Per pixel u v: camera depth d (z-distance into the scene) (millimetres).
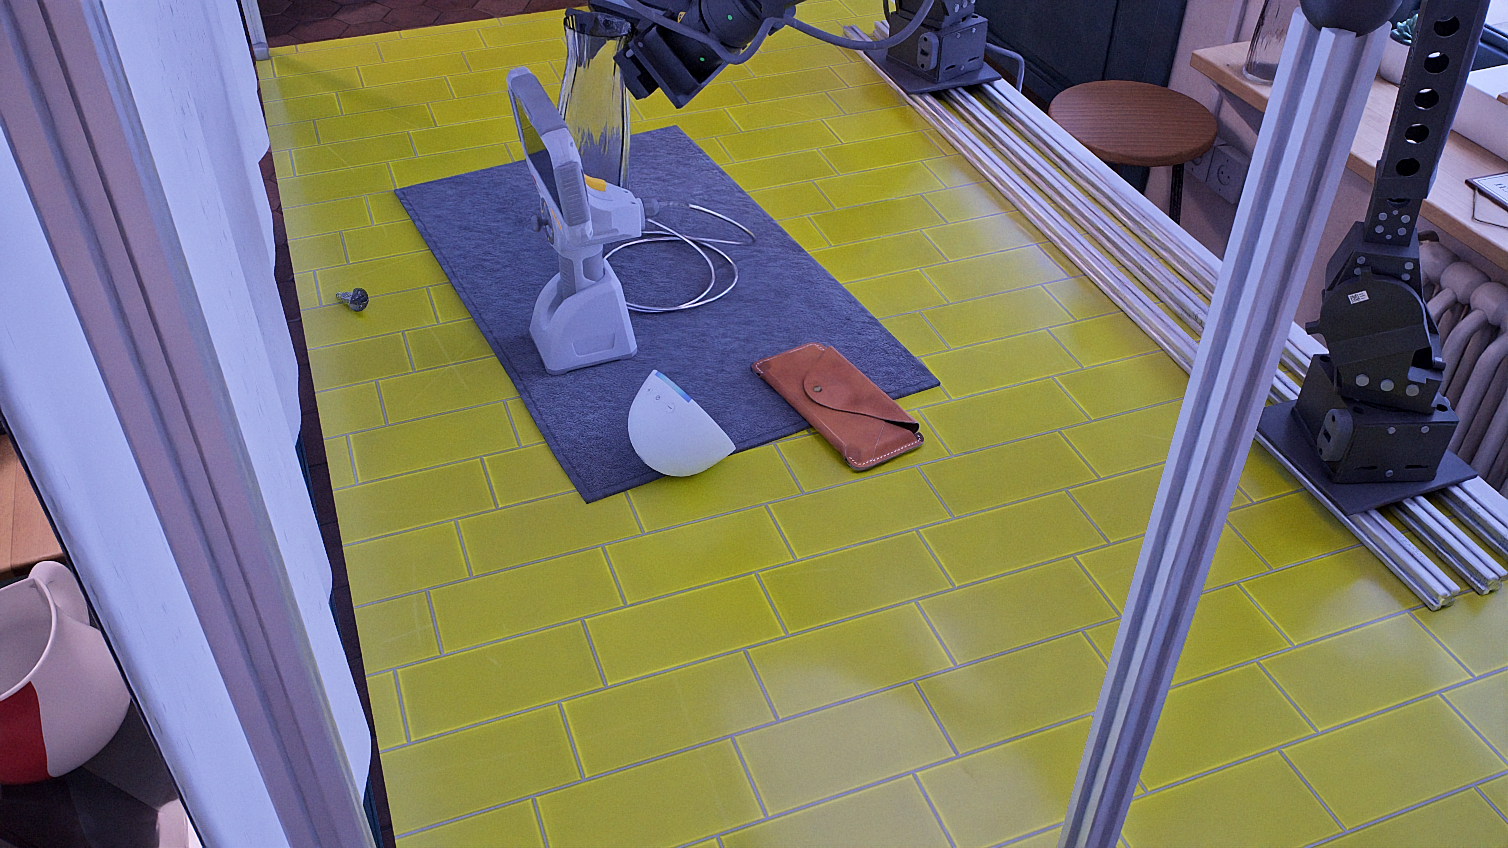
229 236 838
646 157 1565
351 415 1188
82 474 335
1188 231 2630
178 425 274
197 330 259
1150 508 1101
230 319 677
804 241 1428
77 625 684
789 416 1186
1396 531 1053
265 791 505
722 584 1029
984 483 1124
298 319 2656
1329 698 946
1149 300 1308
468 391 1217
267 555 299
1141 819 867
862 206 1488
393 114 1657
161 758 327
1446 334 1943
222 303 665
